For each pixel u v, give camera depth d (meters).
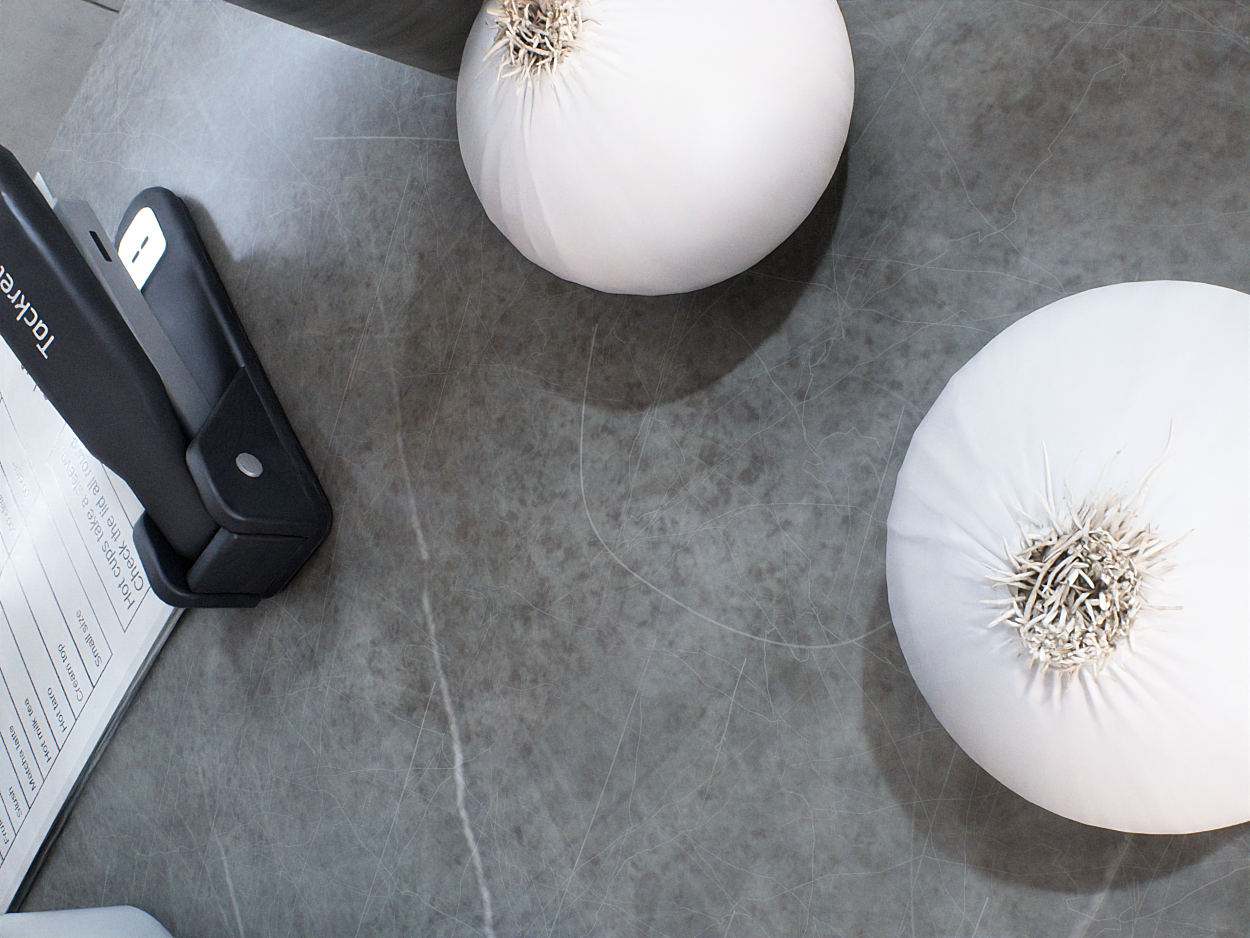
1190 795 0.151
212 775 0.367
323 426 0.347
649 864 0.269
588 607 0.285
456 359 0.317
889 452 0.244
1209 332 0.155
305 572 0.347
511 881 0.292
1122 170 0.219
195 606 0.327
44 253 0.328
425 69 0.284
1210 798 0.151
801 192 0.225
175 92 0.415
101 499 0.412
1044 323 0.172
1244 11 0.206
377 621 0.327
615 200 0.215
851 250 0.252
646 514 0.278
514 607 0.299
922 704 0.235
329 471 0.344
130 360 0.323
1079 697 0.147
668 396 0.277
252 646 0.359
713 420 0.269
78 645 0.415
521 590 0.298
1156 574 0.141
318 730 0.338
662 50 0.201
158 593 0.320
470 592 0.308
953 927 0.226
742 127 0.208
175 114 0.413
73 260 0.332
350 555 0.335
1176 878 0.203
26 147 2.007
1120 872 0.209
